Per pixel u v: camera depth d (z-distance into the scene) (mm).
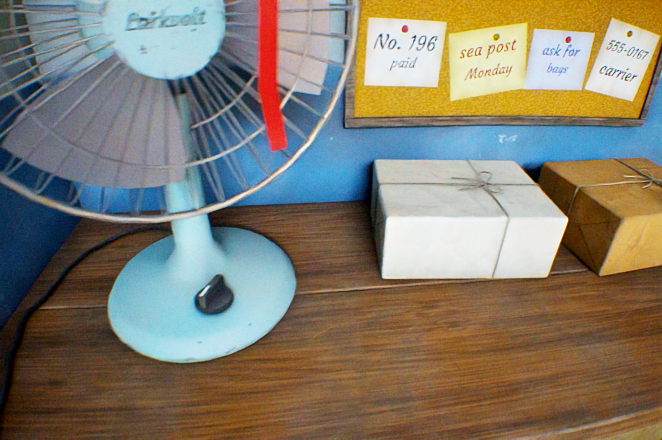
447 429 288
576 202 465
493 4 460
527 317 387
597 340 361
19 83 398
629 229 409
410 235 401
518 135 570
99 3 187
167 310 343
